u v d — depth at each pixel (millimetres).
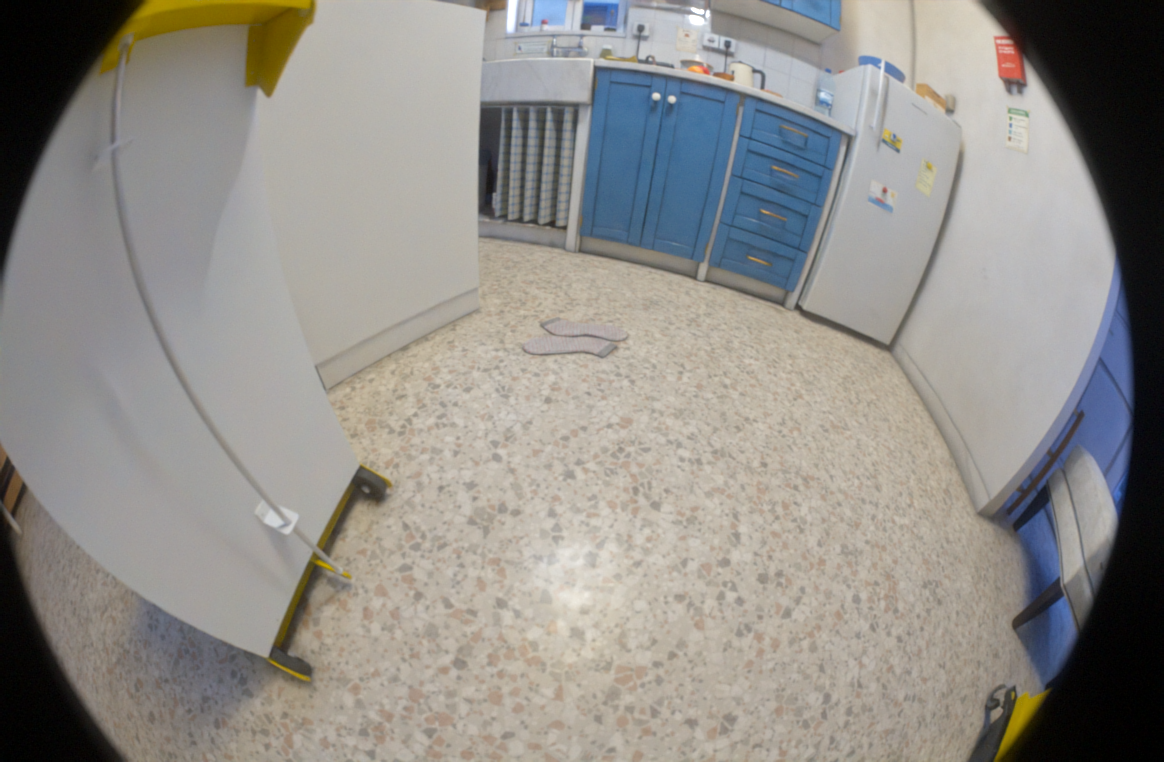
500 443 667
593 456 662
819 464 675
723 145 1024
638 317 1101
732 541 533
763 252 1237
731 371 922
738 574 485
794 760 223
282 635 315
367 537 484
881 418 828
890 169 755
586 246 1530
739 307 1275
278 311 295
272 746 179
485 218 1588
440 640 384
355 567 442
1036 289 291
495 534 523
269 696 241
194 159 127
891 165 742
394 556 469
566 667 375
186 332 177
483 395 765
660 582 478
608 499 591
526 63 983
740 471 654
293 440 347
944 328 837
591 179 1278
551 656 386
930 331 933
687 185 1181
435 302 897
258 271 252
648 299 1215
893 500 587
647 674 368
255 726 191
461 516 541
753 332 1124
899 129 626
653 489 613
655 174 1188
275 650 264
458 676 349
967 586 352
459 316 1003
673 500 596
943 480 625
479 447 655
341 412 682
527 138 1293
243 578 244
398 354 854
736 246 1266
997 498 445
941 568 418
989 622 240
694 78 876
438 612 415
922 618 344
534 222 1564
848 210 950
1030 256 290
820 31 676
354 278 662
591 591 464
